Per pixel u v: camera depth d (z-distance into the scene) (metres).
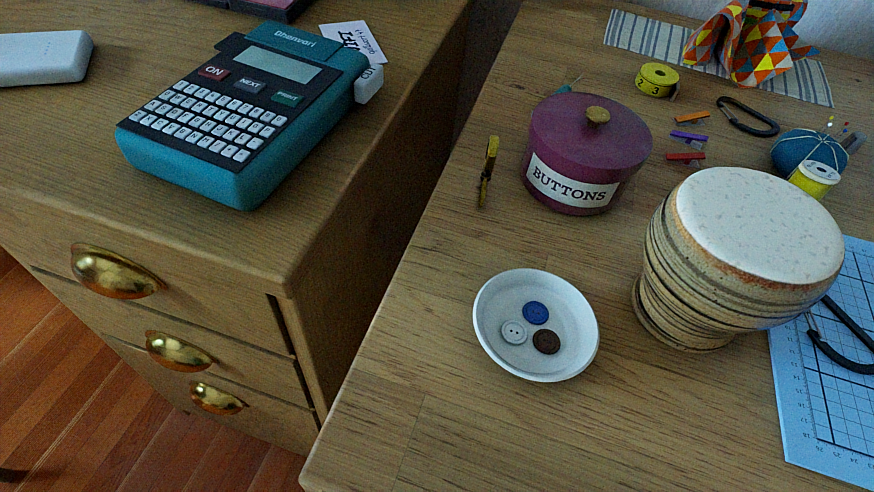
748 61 0.540
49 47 0.417
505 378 0.297
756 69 0.529
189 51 0.460
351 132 0.407
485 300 0.315
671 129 0.476
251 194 0.322
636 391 0.299
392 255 0.701
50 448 0.911
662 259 0.271
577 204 0.375
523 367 0.293
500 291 0.325
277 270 0.314
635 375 0.306
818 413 0.297
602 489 0.262
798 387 0.307
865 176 0.456
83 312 0.600
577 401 0.292
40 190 0.338
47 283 0.554
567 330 0.313
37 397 0.967
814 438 0.287
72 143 0.369
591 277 0.352
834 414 0.297
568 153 0.346
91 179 0.348
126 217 0.330
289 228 0.336
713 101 0.514
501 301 0.322
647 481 0.266
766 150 0.468
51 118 0.385
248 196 0.321
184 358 0.552
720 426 0.290
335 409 0.276
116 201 0.338
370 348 0.301
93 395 0.979
